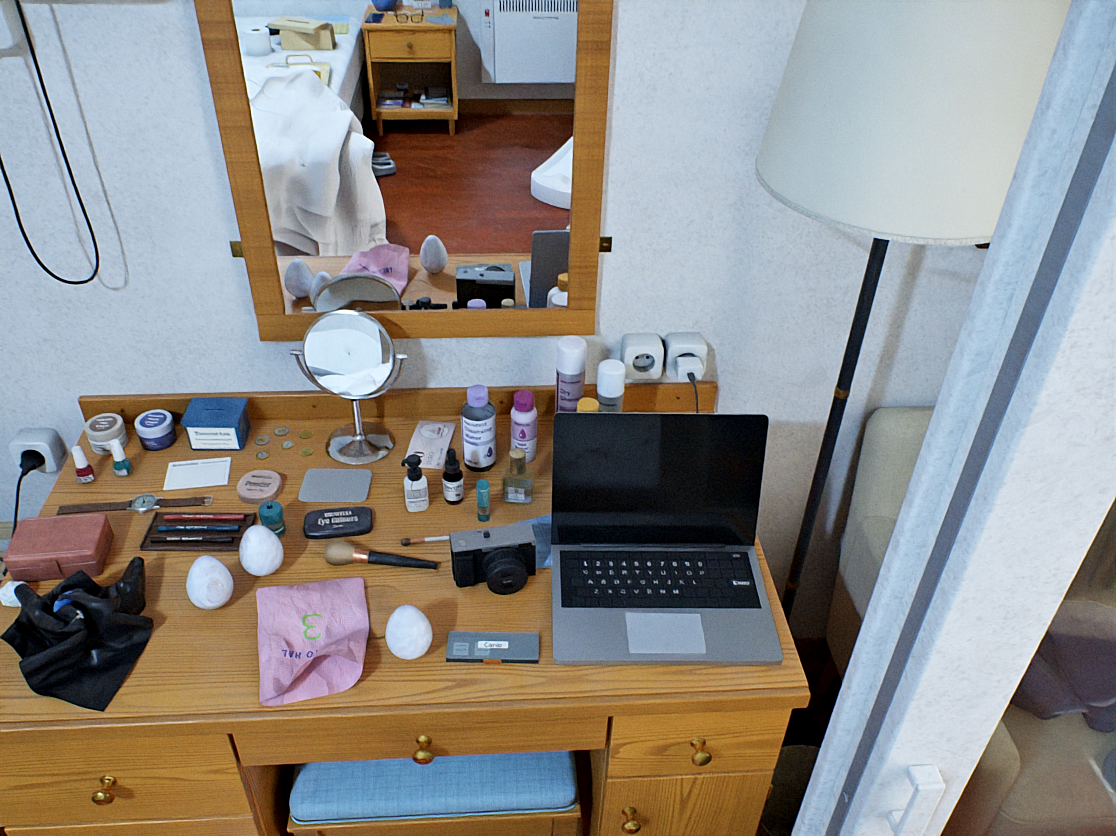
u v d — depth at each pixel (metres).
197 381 1.627
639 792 1.364
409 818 1.431
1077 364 0.527
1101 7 0.460
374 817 1.436
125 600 1.285
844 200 1.131
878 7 1.034
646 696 1.220
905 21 1.021
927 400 1.762
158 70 1.309
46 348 1.567
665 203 1.482
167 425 1.579
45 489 1.750
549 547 1.427
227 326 1.564
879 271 1.342
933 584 0.664
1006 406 0.566
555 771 1.456
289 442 1.616
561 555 1.402
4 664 1.239
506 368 1.654
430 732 1.241
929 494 0.655
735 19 1.319
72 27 1.268
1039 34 1.013
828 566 2.023
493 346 1.624
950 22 1.004
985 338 0.577
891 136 1.075
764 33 1.334
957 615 0.655
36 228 1.438
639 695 1.221
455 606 1.334
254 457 1.586
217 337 1.576
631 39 1.326
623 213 1.488
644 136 1.414
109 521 1.456
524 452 1.456
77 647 1.209
